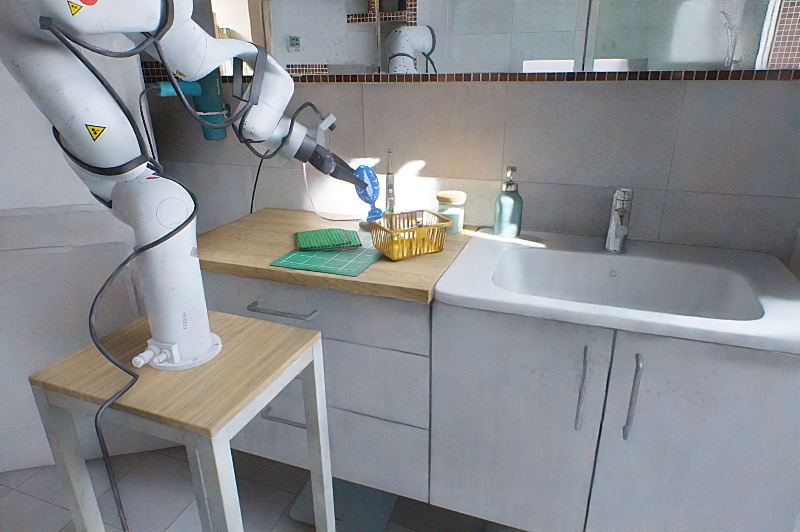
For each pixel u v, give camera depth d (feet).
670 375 3.035
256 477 5.704
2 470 5.768
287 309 3.894
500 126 4.373
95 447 5.914
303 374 3.301
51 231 5.012
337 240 4.202
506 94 4.272
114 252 5.207
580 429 3.367
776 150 3.749
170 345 2.816
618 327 3.006
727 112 3.775
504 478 3.720
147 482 5.656
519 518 3.796
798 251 3.812
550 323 3.188
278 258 3.945
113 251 5.202
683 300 3.847
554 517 3.682
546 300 3.190
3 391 5.459
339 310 3.725
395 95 4.600
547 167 4.352
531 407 3.440
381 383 3.819
